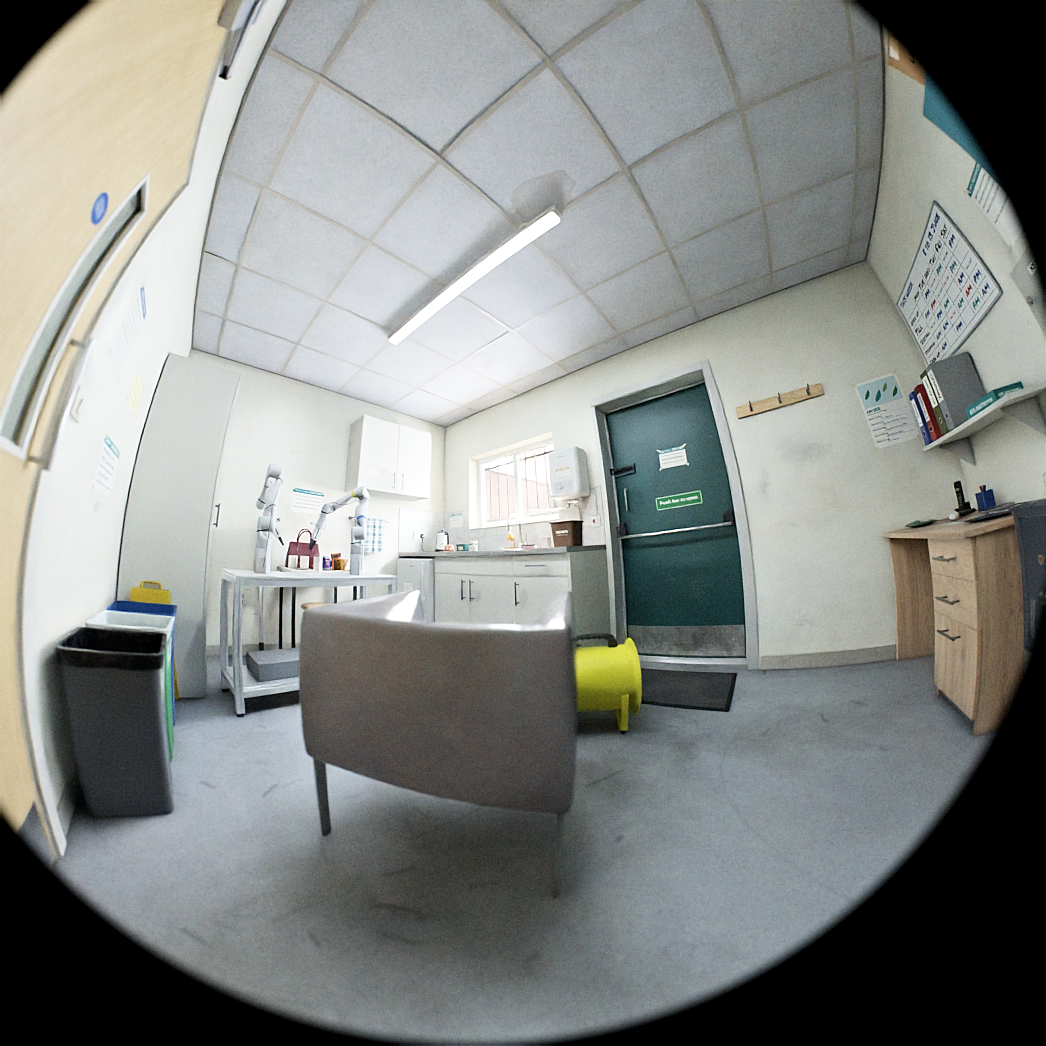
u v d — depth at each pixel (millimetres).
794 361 1571
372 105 868
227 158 932
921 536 666
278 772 803
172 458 1430
